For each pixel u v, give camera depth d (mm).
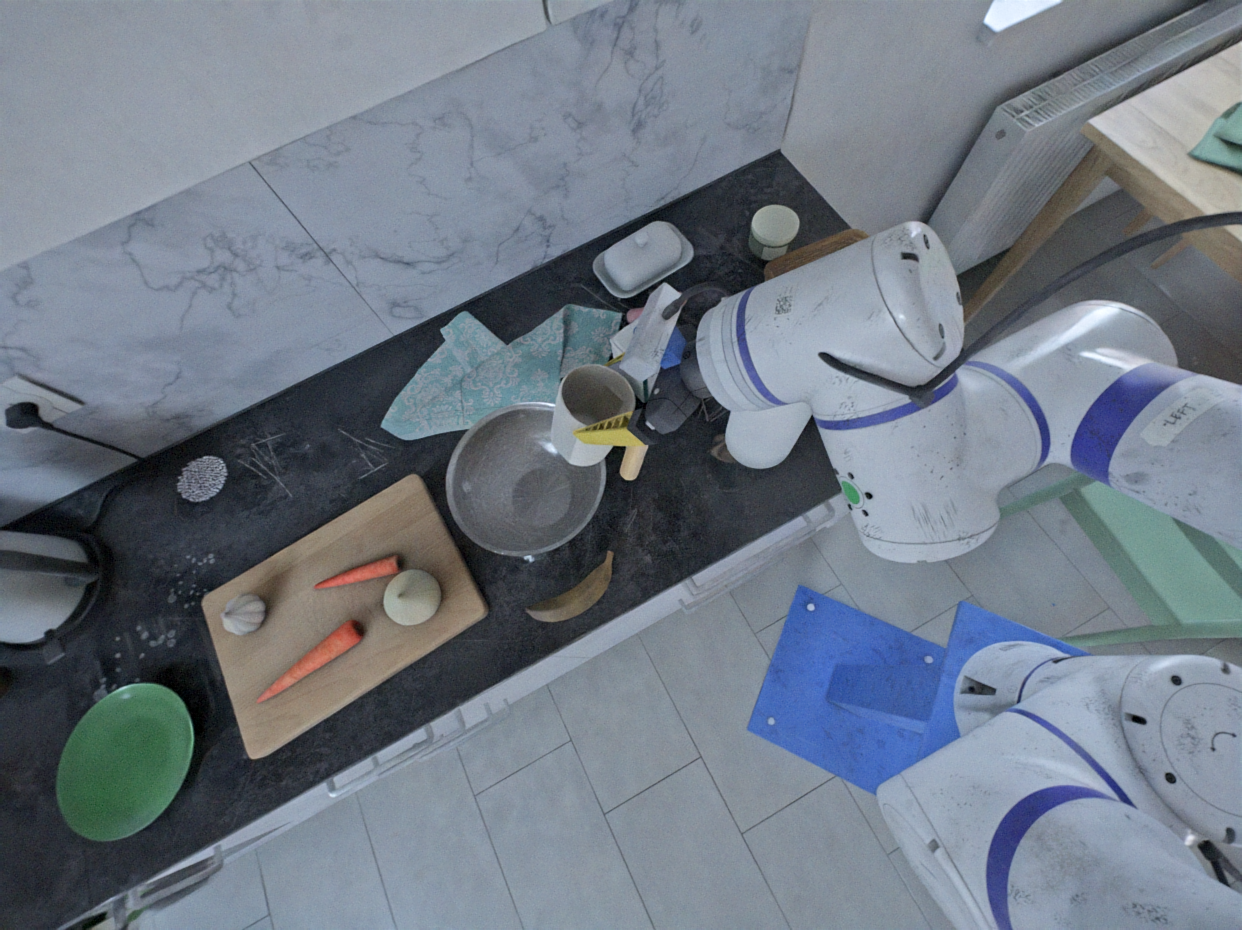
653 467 838
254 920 1445
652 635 1607
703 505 810
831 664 1526
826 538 1660
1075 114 1244
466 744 1549
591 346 915
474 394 888
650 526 806
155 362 784
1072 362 388
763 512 798
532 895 1410
